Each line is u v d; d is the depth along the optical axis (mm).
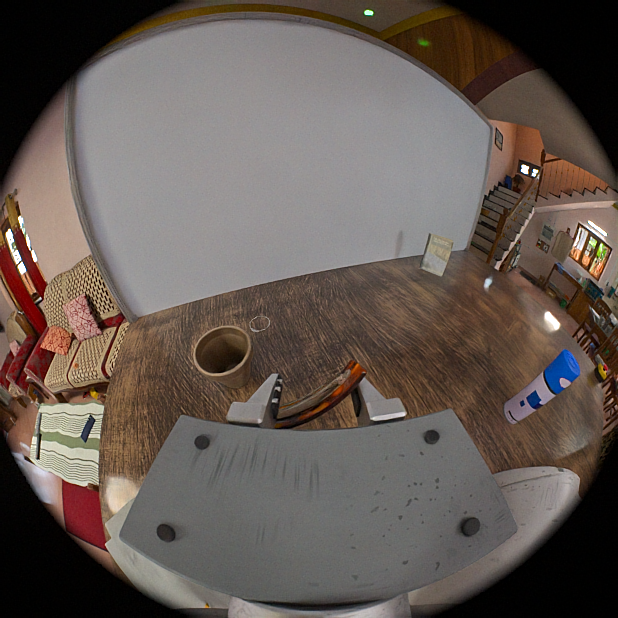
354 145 443
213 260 523
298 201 512
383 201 606
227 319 508
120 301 426
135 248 385
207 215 436
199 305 555
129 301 458
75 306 742
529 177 1906
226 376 276
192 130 274
